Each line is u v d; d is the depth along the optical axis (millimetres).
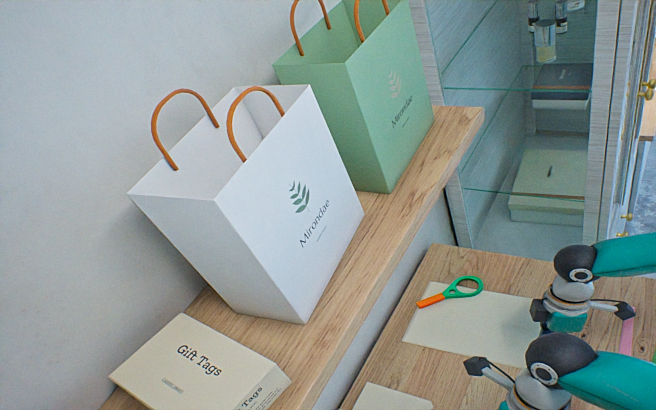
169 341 559
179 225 488
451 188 1332
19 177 457
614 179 1125
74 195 503
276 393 525
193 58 596
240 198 464
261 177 490
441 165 758
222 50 632
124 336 584
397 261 662
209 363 525
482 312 1142
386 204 720
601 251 798
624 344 1014
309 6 760
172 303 636
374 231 685
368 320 1128
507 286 1180
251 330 605
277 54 719
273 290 542
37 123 462
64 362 526
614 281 1127
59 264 503
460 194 1337
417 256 1308
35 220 476
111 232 546
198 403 493
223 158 584
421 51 1033
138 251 579
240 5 644
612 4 821
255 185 483
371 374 1088
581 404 948
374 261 644
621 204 1589
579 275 807
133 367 543
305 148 557
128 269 572
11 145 447
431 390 1032
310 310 599
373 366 1101
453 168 780
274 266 523
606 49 883
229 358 524
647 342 1008
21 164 456
